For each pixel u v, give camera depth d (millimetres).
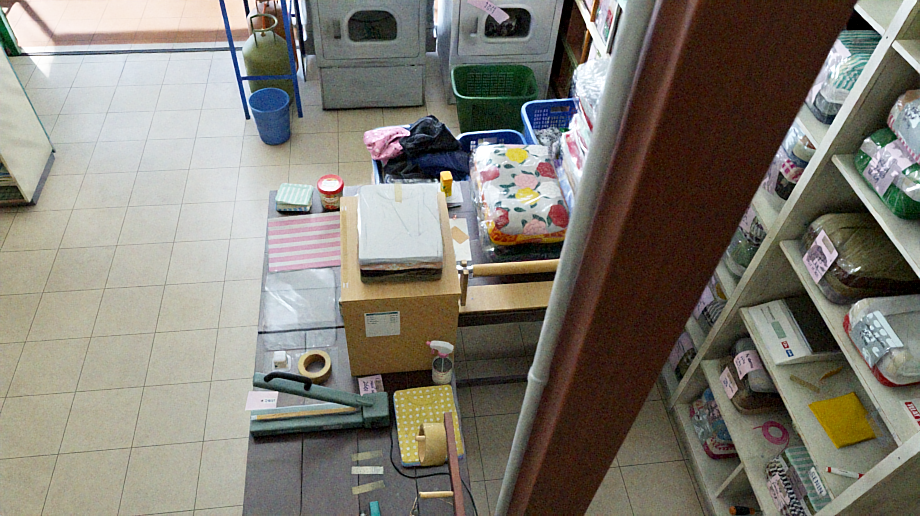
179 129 4282
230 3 5353
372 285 2052
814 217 2124
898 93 1771
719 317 2567
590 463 680
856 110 1798
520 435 689
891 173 1724
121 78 4616
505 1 4031
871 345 1830
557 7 4104
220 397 3041
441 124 3247
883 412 1779
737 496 2746
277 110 4014
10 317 3272
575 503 764
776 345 2322
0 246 3567
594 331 493
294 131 4324
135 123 4301
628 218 402
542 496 734
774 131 363
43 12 5134
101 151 4108
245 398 3044
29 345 3172
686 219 409
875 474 1788
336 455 2136
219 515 2692
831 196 2056
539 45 4291
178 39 4972
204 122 4341
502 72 4366
